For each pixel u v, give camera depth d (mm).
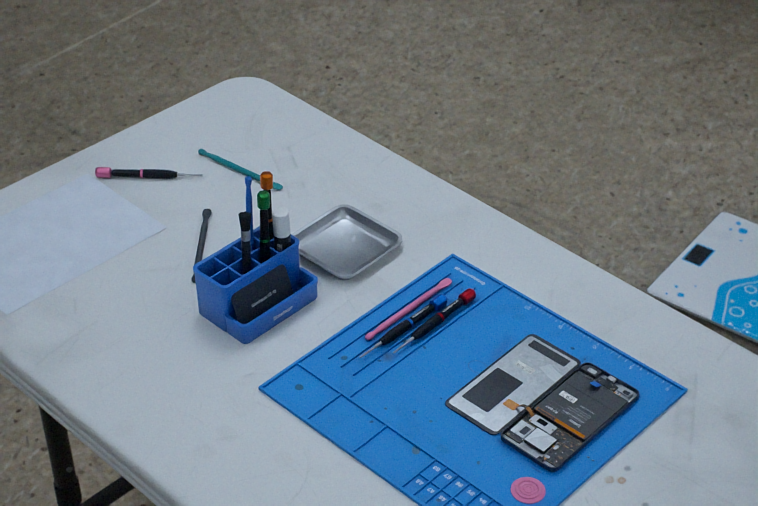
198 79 3274
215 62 3331
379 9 3522
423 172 1931
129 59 3340
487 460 1519
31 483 2326
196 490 1492
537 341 1661
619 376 1618
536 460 1510
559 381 1609
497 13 3504
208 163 1949
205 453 1532
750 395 1598
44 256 1792
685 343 1664
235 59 3341
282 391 1601
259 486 1495
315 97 3215
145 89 3241
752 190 2934
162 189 1903
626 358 1641
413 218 1852
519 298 1723
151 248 1805
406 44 3393
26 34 3425
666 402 1586
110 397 1599
